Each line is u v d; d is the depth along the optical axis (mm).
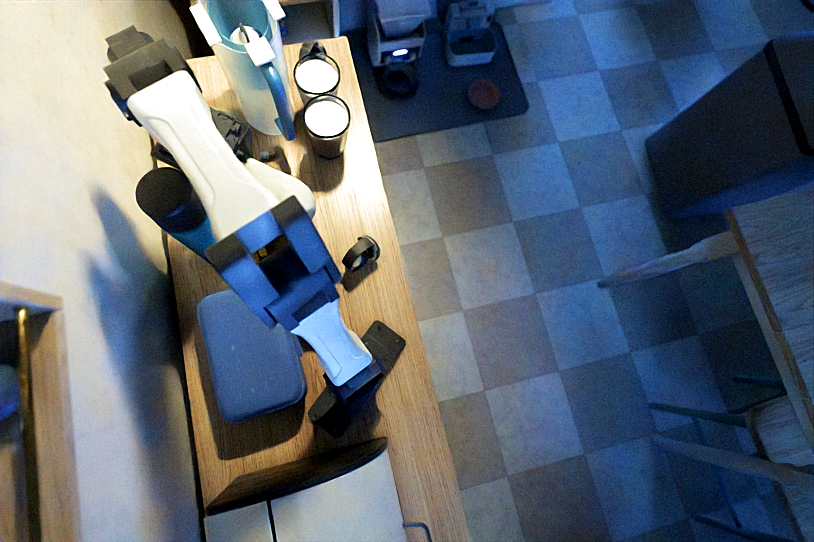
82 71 678
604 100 2004
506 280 1773
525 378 1690
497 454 1618
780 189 1650
